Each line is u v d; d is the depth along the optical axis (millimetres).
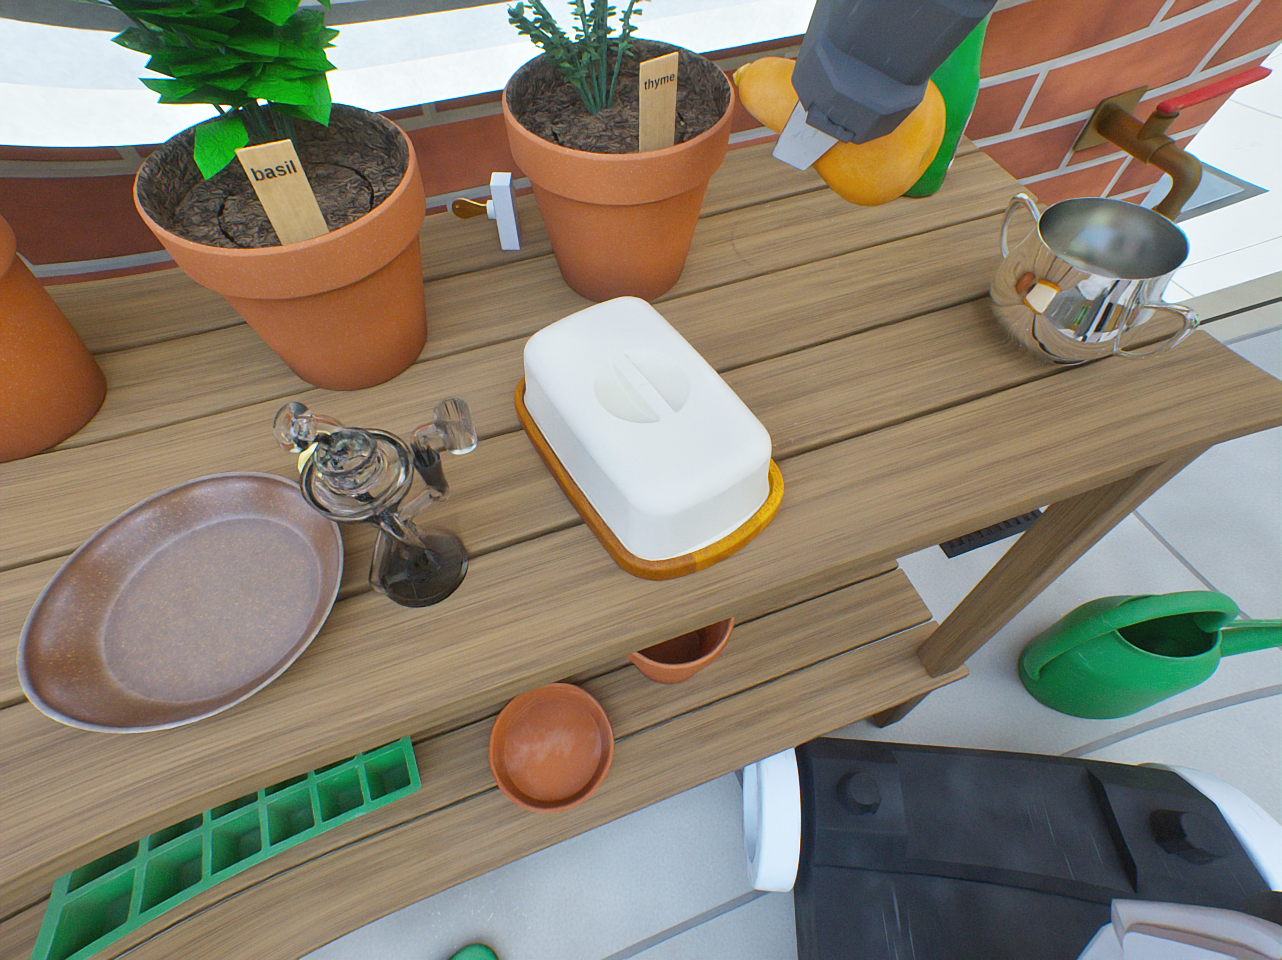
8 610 398
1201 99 842
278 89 381
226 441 464
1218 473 1402
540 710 887
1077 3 760
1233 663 1188
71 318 527
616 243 478
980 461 457
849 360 508
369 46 520
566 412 403
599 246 483
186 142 424
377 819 823
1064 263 448
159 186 407
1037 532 660
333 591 375
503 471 451
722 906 981
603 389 412
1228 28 875
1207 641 1066
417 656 381
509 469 452
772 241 585
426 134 614
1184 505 1359
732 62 663
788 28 603
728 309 539
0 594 403
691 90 501
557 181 437
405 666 378
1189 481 1391
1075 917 840
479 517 431
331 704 366
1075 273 446
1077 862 850
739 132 724
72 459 455
